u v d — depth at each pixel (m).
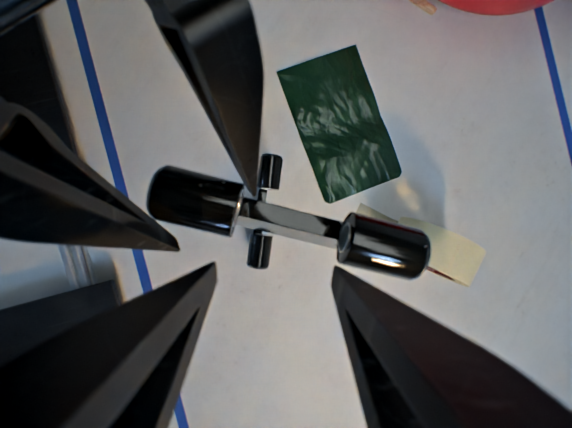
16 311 0.335
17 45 0.330
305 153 0.382
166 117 0.369
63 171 0.109
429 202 0.396
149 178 0.369
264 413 0.385
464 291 0.402
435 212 0.397
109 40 0.362
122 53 0.364
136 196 0.368
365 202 0.390
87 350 0.057
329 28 0.382
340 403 0.392
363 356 0.088
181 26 0.076
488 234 0.403
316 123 0.379
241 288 0.380
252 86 0.096
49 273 0.362
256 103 0.102
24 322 0.336
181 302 0.081
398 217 0.393
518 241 0.406
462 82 0.396
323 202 0.385
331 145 0.380
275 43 0.377
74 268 0.348
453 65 0.395
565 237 0.411
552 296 0.412
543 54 0.404
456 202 0.399
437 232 0.307
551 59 0.404
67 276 0.344
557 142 0.408
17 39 0.330
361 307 0.085
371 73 0.387
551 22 0.404
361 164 0.378
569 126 0.408
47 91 0.333
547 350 0.413
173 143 0.370
